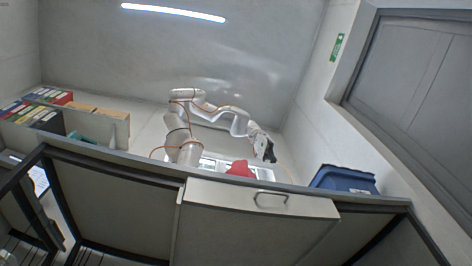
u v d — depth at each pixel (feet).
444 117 2.512
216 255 2.267
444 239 1.713
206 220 1.881
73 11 6.021
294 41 6.997
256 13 6.501
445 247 1.662
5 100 5.430
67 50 6.805
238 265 2.432
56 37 6.461
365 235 2.745
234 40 7.010
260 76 7.716
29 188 1.716
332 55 5.615
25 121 3.676
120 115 5.212
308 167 5.991
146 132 6.356
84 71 7.342
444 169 2.377
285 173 6.349
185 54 7.241
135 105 7.725
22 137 3.628
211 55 7.287
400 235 2.433
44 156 1.712
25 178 1.644
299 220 1.922
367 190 2.862
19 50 5.583
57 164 1.901
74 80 7.508
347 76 5.483
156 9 6.174
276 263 2.441
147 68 7.457
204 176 1.957
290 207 1.886
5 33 4.671
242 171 2.304
